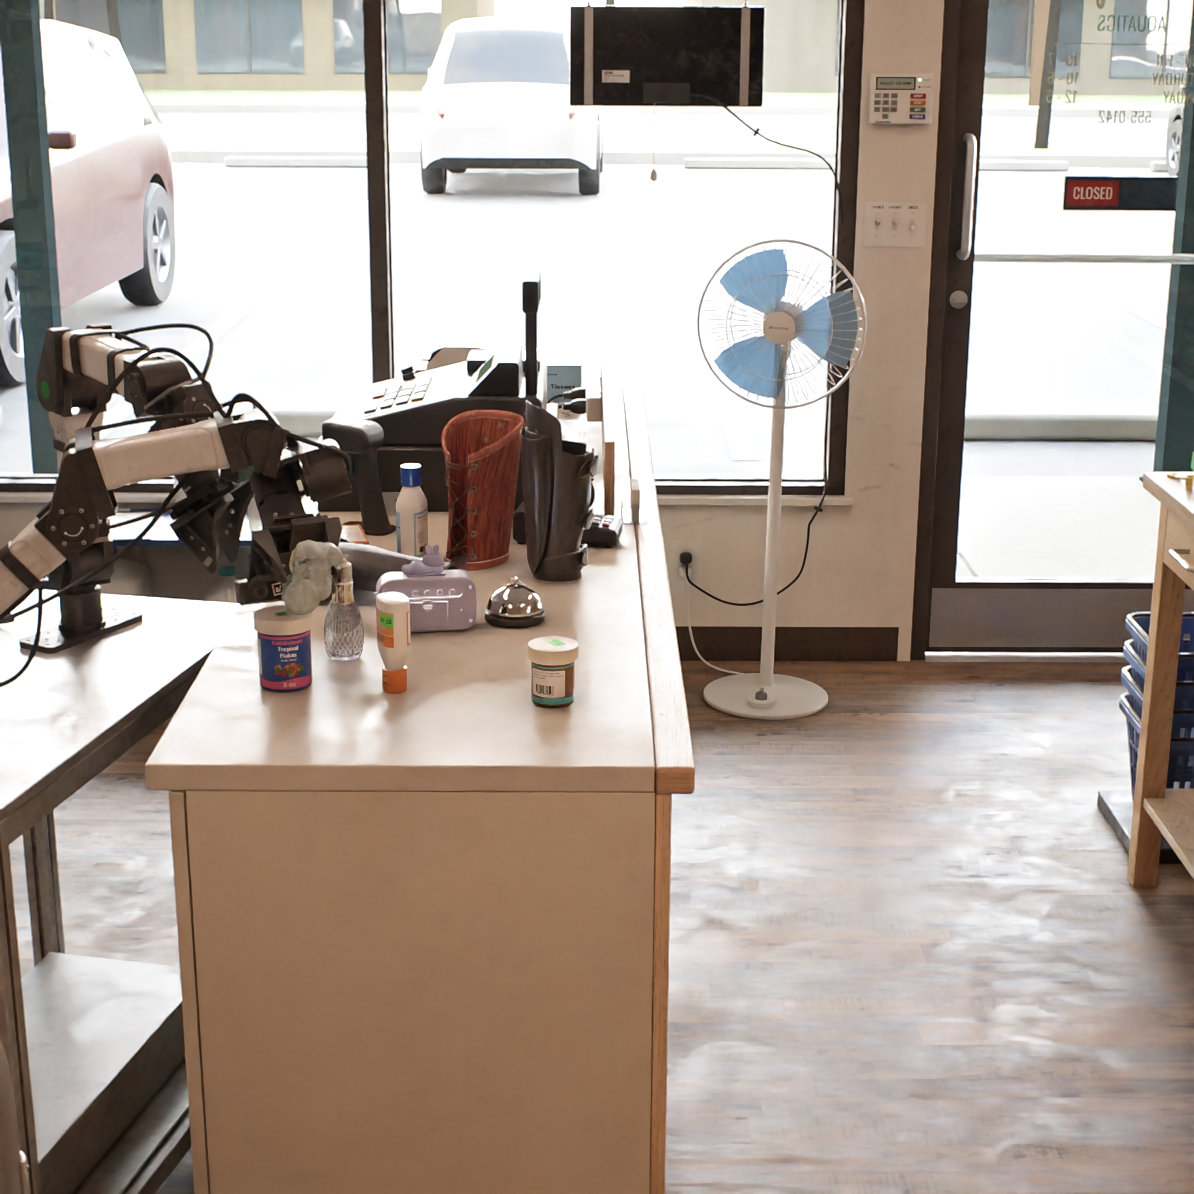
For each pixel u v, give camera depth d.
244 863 2.254
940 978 3.650
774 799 4.485
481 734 2.318
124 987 3.073
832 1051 3.390
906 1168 3.044
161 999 3.036
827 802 4.469
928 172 5.071
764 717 4.987
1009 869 4.120
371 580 2.812
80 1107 2.733
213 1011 2.308
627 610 2.805
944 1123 3.169
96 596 2.898
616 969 2.294
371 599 2.852
